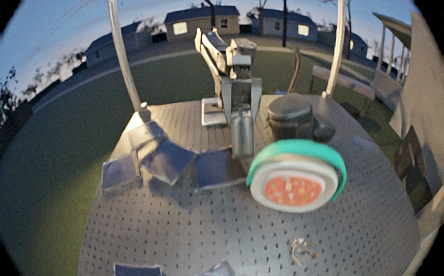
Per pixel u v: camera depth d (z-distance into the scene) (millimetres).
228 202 331
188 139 507
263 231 270
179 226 291
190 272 212
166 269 214
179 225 293
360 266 133
